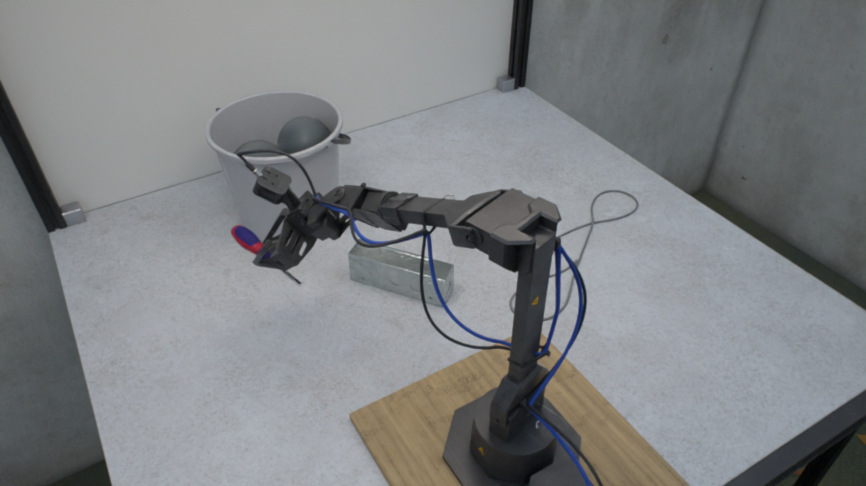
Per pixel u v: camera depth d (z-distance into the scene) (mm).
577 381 1141
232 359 1211
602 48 2231
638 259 1402
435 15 1734
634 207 1537
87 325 1280
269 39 1541
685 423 1097
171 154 1578
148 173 1576
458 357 1208
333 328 1265
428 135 1788
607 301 1310
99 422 1113
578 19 2099
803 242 2771
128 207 1562
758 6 2556
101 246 1457
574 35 2129
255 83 1585
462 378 1149
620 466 1019
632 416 1108
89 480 2038
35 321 1697
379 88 1773
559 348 1221
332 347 1229
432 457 1035
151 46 1417
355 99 1754
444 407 1105
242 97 1453
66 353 1799
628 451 1039
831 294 1317
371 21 1649
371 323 1273
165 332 1263
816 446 1066
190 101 1529
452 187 1606
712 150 2979
